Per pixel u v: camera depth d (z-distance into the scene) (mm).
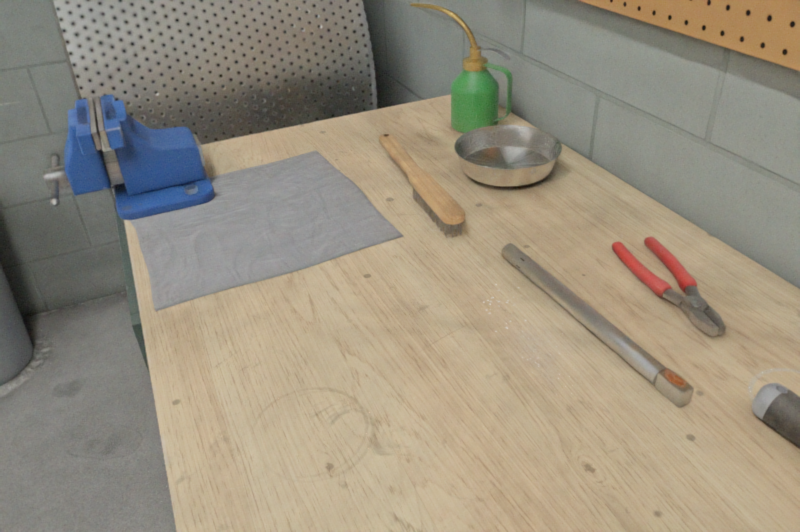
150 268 790
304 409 591
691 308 661
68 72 1907
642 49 826
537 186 917
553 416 570
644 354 601
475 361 632
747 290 702
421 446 550
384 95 1715
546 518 489
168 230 863
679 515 485
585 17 910
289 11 1283
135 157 894
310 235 836
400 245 808
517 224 836
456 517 493
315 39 1306
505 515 492
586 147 983
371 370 628
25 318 2217
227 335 682
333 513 501
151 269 788
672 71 790
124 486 1629
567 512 492
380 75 1704
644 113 852
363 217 866
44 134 1964
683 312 677
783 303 681
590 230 816
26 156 1975
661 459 527
